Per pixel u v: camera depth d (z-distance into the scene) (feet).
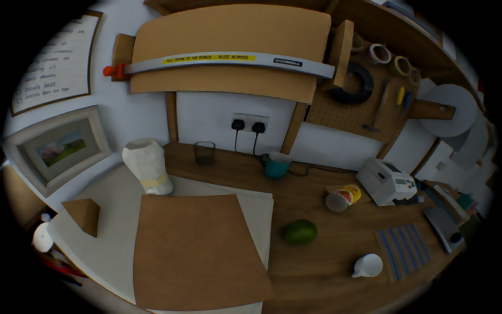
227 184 1.339
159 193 0.788
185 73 0.774
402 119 1.245
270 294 0.312
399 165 1.808
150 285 0.243
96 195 0.650
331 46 0.544
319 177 1.661
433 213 0.742
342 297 0.268
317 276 0.485
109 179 0.857
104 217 0.521
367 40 0.738
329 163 2.045
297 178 1.590
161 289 0.243
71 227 0.304
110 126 0.961
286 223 0.955
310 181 1.556
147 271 0.317
